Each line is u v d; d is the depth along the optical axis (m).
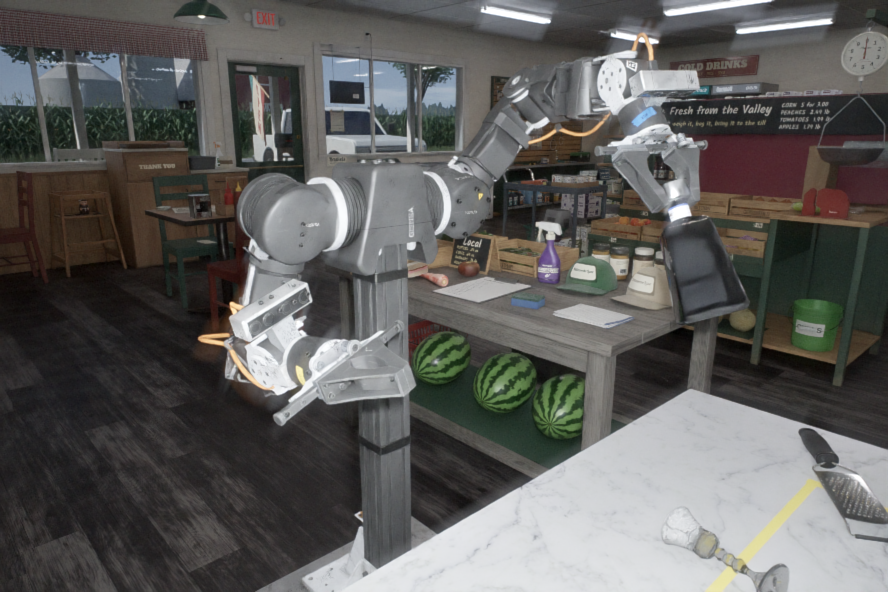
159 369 3.413
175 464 2.439
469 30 8.931
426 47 8.505
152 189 5.851
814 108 3.666
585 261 2.152
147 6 6.077
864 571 0.806
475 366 2.965
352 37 7.693
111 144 5.780
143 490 2.262
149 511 2.137
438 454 2.517
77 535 2.010
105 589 1.773
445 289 2.163
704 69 10.330
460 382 2.776
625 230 3.956
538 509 0.938
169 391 3.124
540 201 10.290
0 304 4.692
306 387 0.603
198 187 6.142
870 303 3.650
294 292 0.665
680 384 3.217
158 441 2.620
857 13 7.623
